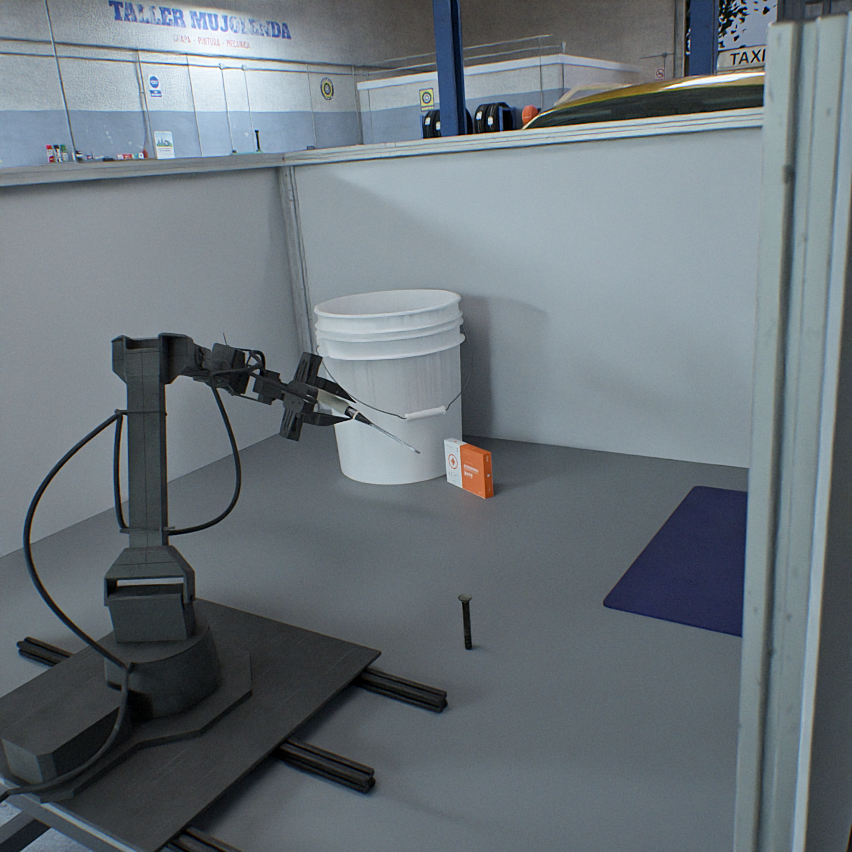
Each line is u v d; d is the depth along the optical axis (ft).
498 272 6.018
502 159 5.749
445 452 5.590
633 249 5.454
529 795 2.842
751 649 1.400
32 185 4.969
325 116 46.743
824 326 1.196
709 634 3.680
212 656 3.348
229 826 2.811
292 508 5.413
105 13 34.605
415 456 5.630
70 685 3.524
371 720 3.289
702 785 2.825
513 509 5.131
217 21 39.605
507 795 2.850
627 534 4.683
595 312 5.719
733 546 4.421
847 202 1.135
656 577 4.169
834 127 1.117
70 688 3.189
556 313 5.873
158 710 3.213
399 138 48.508
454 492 5.463
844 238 1.149
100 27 34.475
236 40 40.721
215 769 2.956
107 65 34.918
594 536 4.691
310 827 2.779
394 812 2.814
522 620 3.907
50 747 2.861
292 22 43.836
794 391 1.264
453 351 5.640
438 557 4.590
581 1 52.979
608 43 52.866
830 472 1.250
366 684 3.472
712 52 28.860
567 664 3.547
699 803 2.750
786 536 1.336
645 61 52.027
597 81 46.969
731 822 2.664
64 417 5.298
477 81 45.005
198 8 38.600
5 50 31.255
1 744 3.182
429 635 3.845
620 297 5.595
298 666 3.530
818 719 1.434
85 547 5.075
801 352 1.222
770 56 1.132
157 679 3.177
